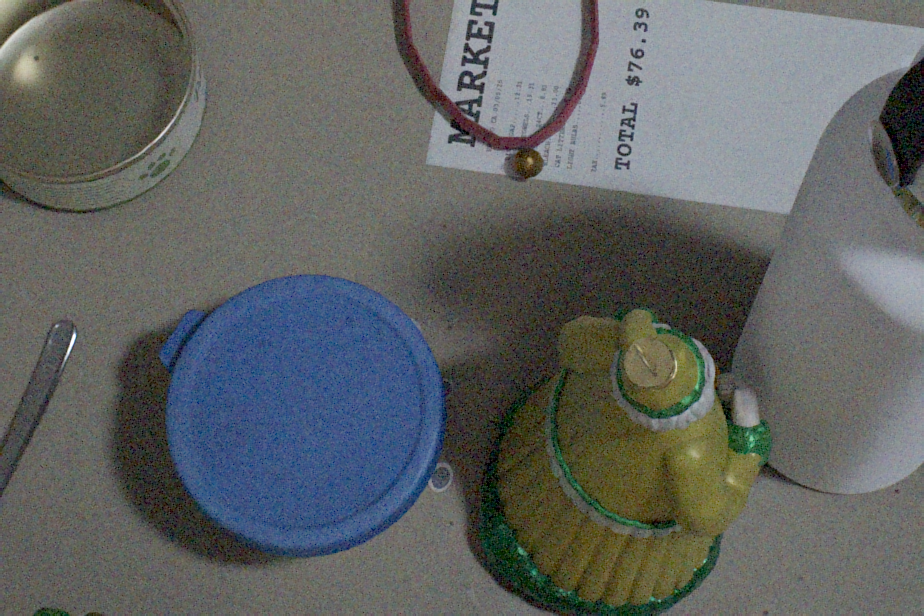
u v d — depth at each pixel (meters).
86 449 0.641
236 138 0.685
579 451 0.555
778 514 0.630
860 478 0.606
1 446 0.642
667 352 0.487
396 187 0.677
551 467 0.572
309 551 0.577
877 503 0.631
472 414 0.644
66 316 0.659
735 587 0.620
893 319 0.462
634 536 0.563
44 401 0.644
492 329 0.656
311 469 0.583
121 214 0.674
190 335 0.608
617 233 0.669
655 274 0.663
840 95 0.688
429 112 0.688
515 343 0.654
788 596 0.619
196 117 0.670
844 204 0.463
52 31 0.699
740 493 0.556
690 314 0.657
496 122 0.686
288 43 0.699
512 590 0.621
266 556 0.626
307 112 0.689
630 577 0.584
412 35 0.700
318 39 0.700
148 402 0.647
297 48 0.699
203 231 0.671
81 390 0.649
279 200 0.675
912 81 0.404
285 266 0.666
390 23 0.702
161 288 0.663
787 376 0.555
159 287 0.663
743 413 0.557
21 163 0.678
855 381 0.514
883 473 0.602
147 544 0.628
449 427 0.642
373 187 0.677
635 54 0.695
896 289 0.456
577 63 0.694
